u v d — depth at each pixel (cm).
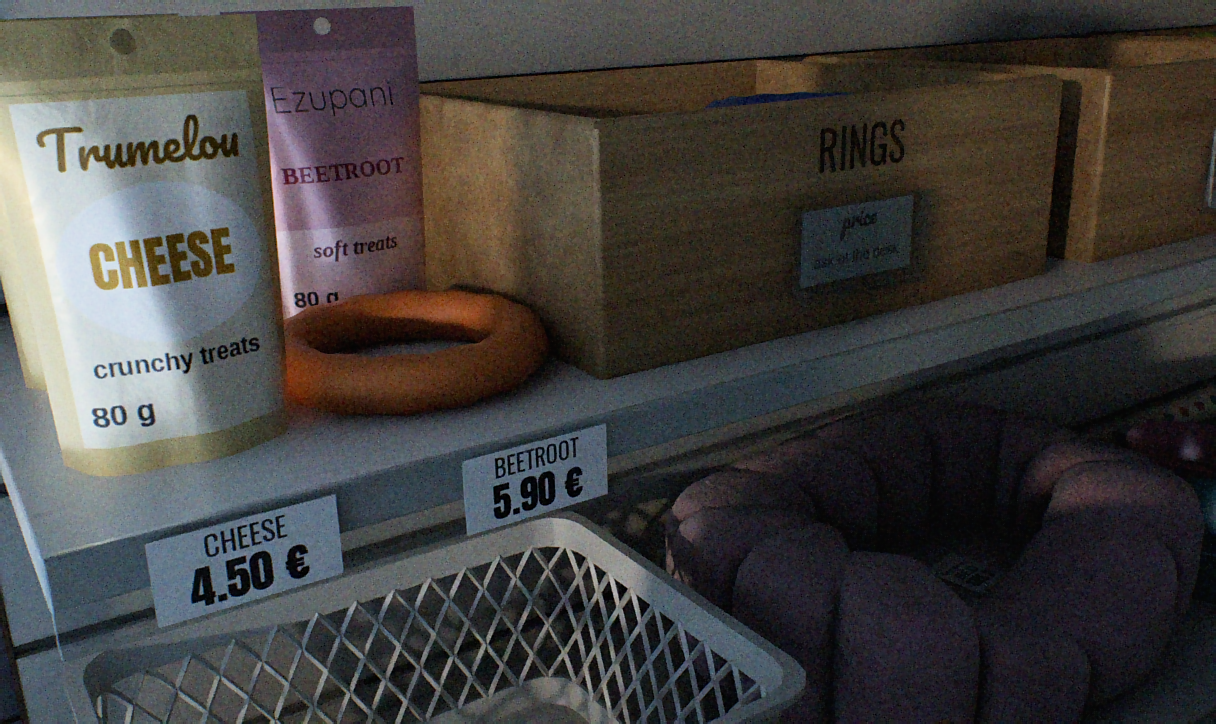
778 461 85.3
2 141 37.3
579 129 45.9
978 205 58.8
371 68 54.3
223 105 40.3
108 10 59.3
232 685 67.1
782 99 67.9
